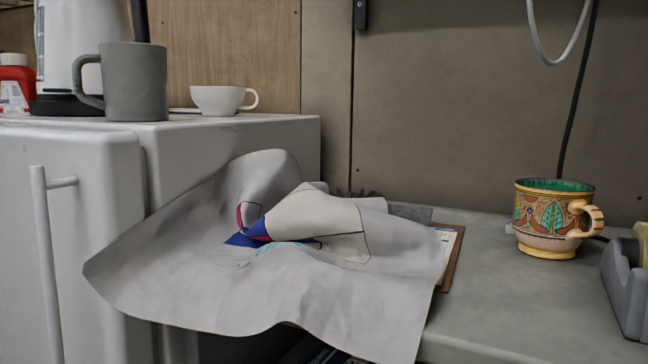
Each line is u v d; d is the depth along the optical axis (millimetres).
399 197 819
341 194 794
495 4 695
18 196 514
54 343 453
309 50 850
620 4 624
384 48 786
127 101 541
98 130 466
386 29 779
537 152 703
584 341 347
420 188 799
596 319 382
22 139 492
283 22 868
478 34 713
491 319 380
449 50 737
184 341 532
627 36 626
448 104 752
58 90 625
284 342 707
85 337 500
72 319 506
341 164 859
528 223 522
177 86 1018
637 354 330
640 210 654
